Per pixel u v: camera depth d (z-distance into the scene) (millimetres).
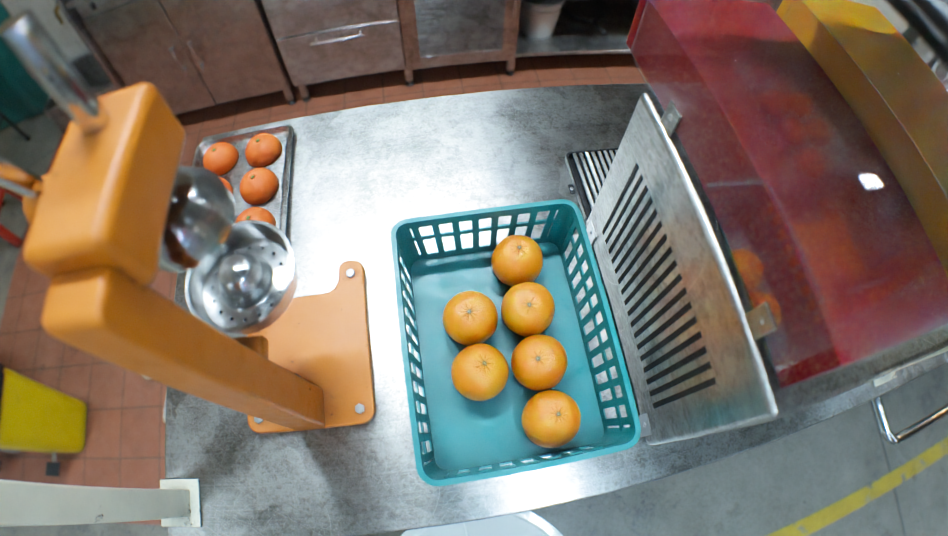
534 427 526
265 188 719
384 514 532
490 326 587
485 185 755
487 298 602
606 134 815
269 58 1772
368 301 661
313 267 684
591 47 2090
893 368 319
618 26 2190
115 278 203
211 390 324
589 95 861
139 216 219
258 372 385
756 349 329
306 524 521
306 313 636
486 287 670
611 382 551
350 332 625
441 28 1832
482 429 581
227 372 324
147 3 1352
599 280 573
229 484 537
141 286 228
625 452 571
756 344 330
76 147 210
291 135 781
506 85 2149
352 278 662
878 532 1227
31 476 1253
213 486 534
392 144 793
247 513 521
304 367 601
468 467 559
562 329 644
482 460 563
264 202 730
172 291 1638
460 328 578
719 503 1329
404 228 612
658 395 514
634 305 559
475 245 681
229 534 507
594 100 855
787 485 1342
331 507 533
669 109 411
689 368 435
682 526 1301
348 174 763
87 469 1300
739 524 1292
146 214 227
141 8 1361
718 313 373
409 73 2067
